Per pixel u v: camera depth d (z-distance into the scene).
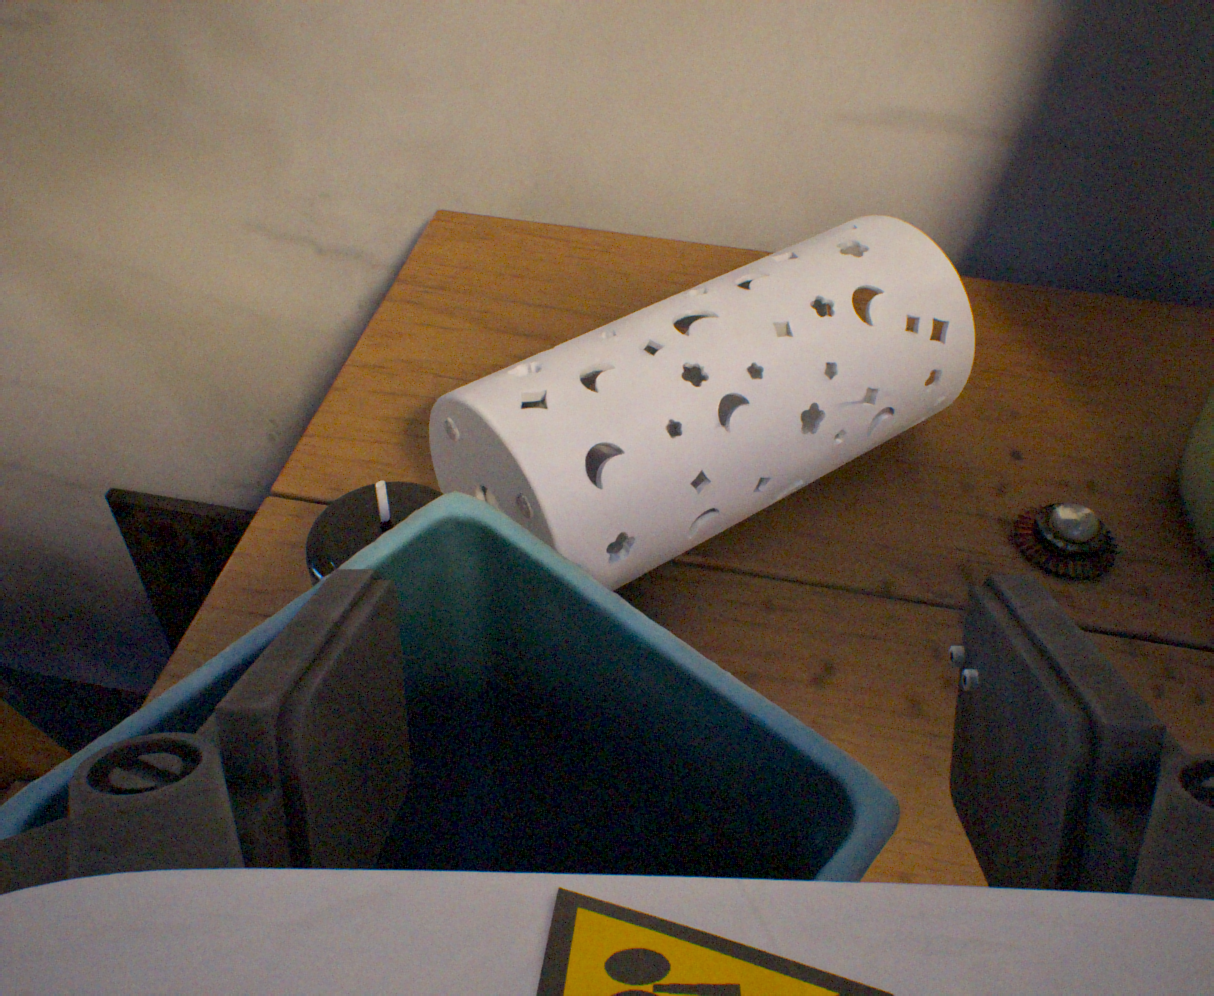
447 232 0.402
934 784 0.247
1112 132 0.370
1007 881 0.115
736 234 0.426
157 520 0.617
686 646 0.160
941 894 0.066
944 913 0.064
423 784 0.208
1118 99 0.362
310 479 0.311
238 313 0.505
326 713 0.109
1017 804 0.112
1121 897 0.066
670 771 0.176
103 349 0.541
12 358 0.559
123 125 0.446
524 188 0.430
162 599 0.673
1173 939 0.061
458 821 0.219
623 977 0.056
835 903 0.065
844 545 0.298
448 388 0.340
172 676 0.263
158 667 0.751
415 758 0.204
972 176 0.391
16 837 0.094
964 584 0.289
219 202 0.464
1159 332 0.370
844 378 0.273
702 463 0.253
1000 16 0.351
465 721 0.210
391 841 0.207
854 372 0.274
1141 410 0.341
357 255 0.469
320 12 0.395
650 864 0.195
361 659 0.122
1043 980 0.057
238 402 0.549
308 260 0.477
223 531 0.612
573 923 0.062
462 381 0.343
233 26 0.406
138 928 0.063
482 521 0.177
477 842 0.222
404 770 0.141
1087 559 0.291
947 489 0.314
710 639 0.274
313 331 0.505
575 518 0.237
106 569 0.678
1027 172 0.386
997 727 0.119
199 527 0.614
